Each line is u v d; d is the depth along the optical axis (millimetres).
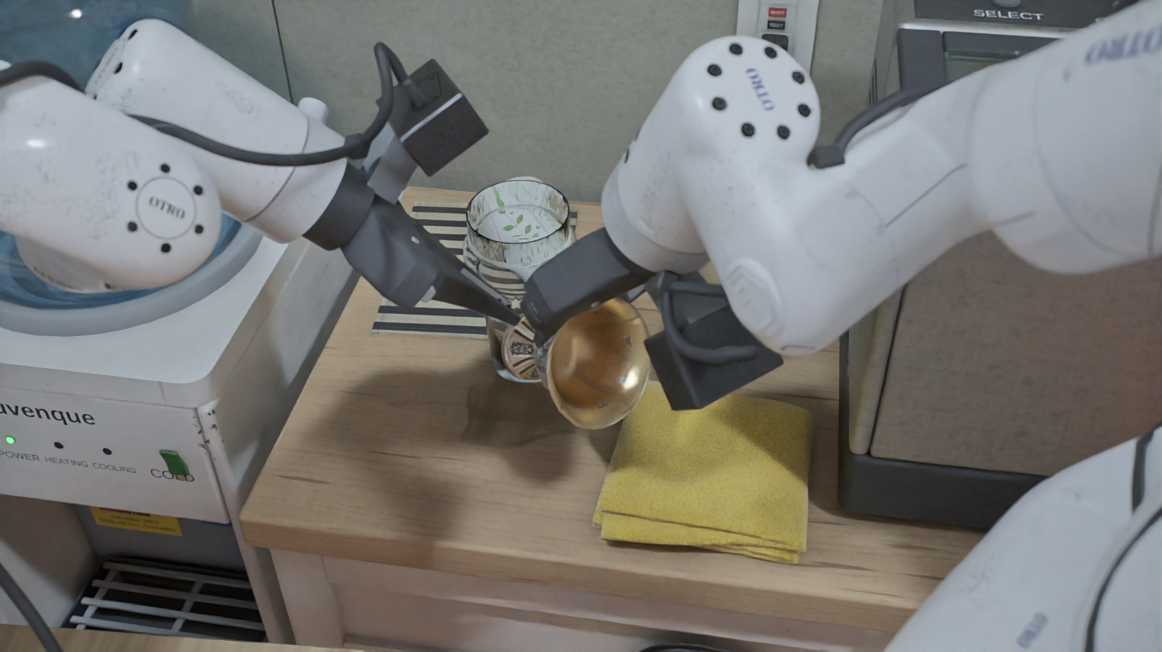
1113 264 422
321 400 968
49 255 602
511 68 1133
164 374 899
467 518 870
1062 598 463
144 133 565
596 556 842
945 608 476
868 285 540
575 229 1148
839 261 528
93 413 930
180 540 1272
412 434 937
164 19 1165
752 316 552
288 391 1058
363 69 1162
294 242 1039
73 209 538
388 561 876
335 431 941
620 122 1150
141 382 898
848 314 539
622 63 1109
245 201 662
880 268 542
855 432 803
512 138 1184
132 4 1160
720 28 1069
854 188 546
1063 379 741
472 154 1205
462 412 955
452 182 1232
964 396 764
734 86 548
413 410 958
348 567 911
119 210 550
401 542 859
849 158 562
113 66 620
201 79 628
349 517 872
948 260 699
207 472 954
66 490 1003
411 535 858
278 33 1154
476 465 911
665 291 649
